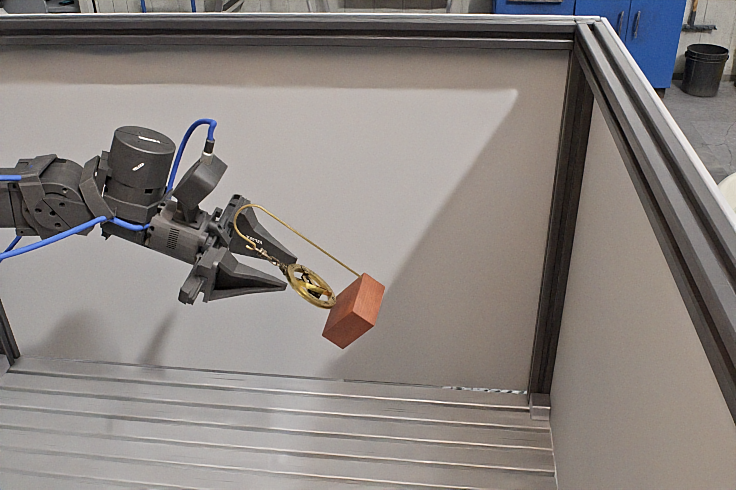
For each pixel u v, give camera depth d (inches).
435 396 42.39
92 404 42.37
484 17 31.20
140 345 44.57
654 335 20.75
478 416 40.89
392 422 40.65
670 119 20.50
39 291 43.32
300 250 39.29
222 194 38.05
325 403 42.10
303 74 34.01
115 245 40.73
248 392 43.55
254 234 30.41
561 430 36.29
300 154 36.24
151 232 28.55
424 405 42.26
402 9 180.62
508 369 41.82
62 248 41.35
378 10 181.36
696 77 167.78
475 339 40.97
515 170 35.20
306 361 43.48
